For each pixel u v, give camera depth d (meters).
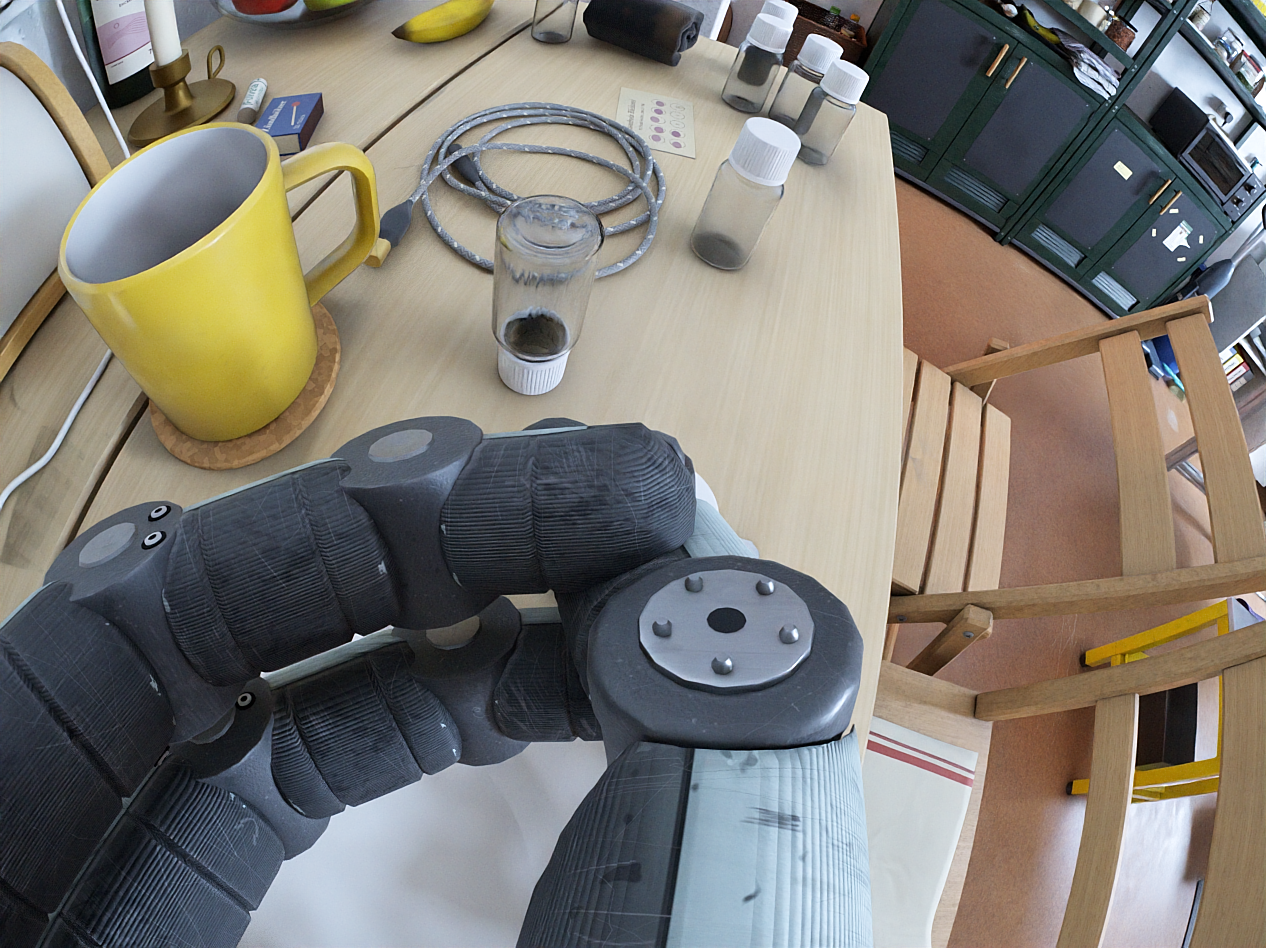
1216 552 0.333
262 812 0.062
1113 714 0.372
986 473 0.683
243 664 0.056
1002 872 0.877
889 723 0.507
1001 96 1.380
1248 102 0.892
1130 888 0.888
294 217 0.259
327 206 0.260
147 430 0.189
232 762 0.058
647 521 0.065
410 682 0.076
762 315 0.290
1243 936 0.132
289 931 0.127
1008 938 0.807
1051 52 1.155
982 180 1.683
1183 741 0.821
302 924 0.129
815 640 0.052
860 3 1.533
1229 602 0.735
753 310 0.290
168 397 0.156
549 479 0.065
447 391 0.230
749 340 0.280
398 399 0.224
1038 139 1.444
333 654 0.079
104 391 0.189
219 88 0.284
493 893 0.152
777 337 0.285
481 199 0.283
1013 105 1.386
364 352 0.229
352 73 0.322
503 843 0.160
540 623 0.086
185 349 0.140
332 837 0.147
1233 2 0.621
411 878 0.148
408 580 0.067
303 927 0.129
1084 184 1.491
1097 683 0.399
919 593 0.593
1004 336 1.589
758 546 0.233
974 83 1.385
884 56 1.436
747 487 0.244
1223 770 0.238
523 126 0.321
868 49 1.520
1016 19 1.143
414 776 0.076
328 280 0.202
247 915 0.051
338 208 0.261
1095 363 1.726
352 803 0.071
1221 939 0.150
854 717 0.211
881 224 0.363
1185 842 0.972
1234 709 0.253
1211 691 1.234
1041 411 1.483
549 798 0.163
